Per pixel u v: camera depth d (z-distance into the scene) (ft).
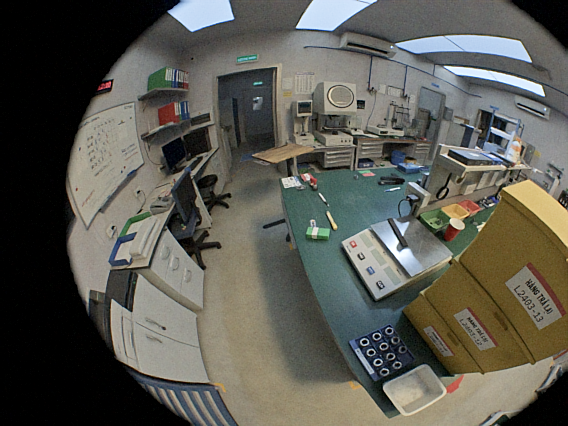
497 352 0.452
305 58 5.762
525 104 5.541
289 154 4.616
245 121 15.283
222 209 6.589
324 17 3.205
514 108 6.988
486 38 1.875
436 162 2.032
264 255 4.929
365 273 1.796
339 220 2.698
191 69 3.353
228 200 7.183
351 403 1.581
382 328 1.358
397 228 2.107
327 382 2.081
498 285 0.588
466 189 2.705
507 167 2.241
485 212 3.209
